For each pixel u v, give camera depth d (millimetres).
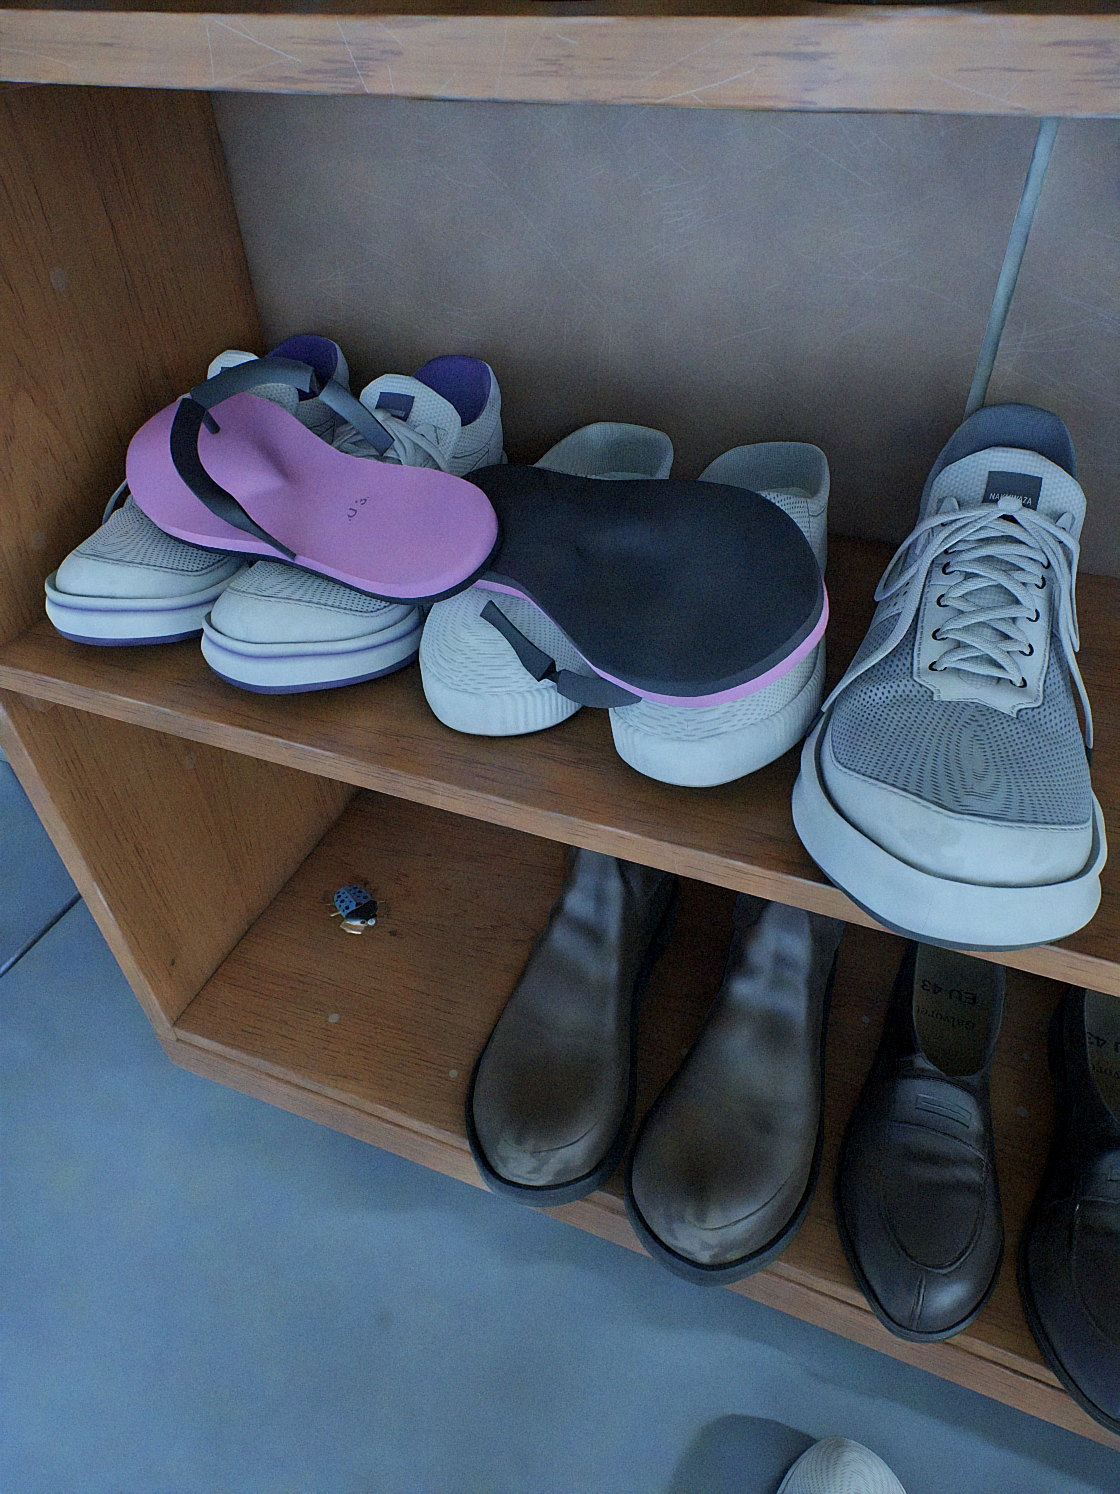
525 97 251
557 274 572
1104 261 470
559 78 246
